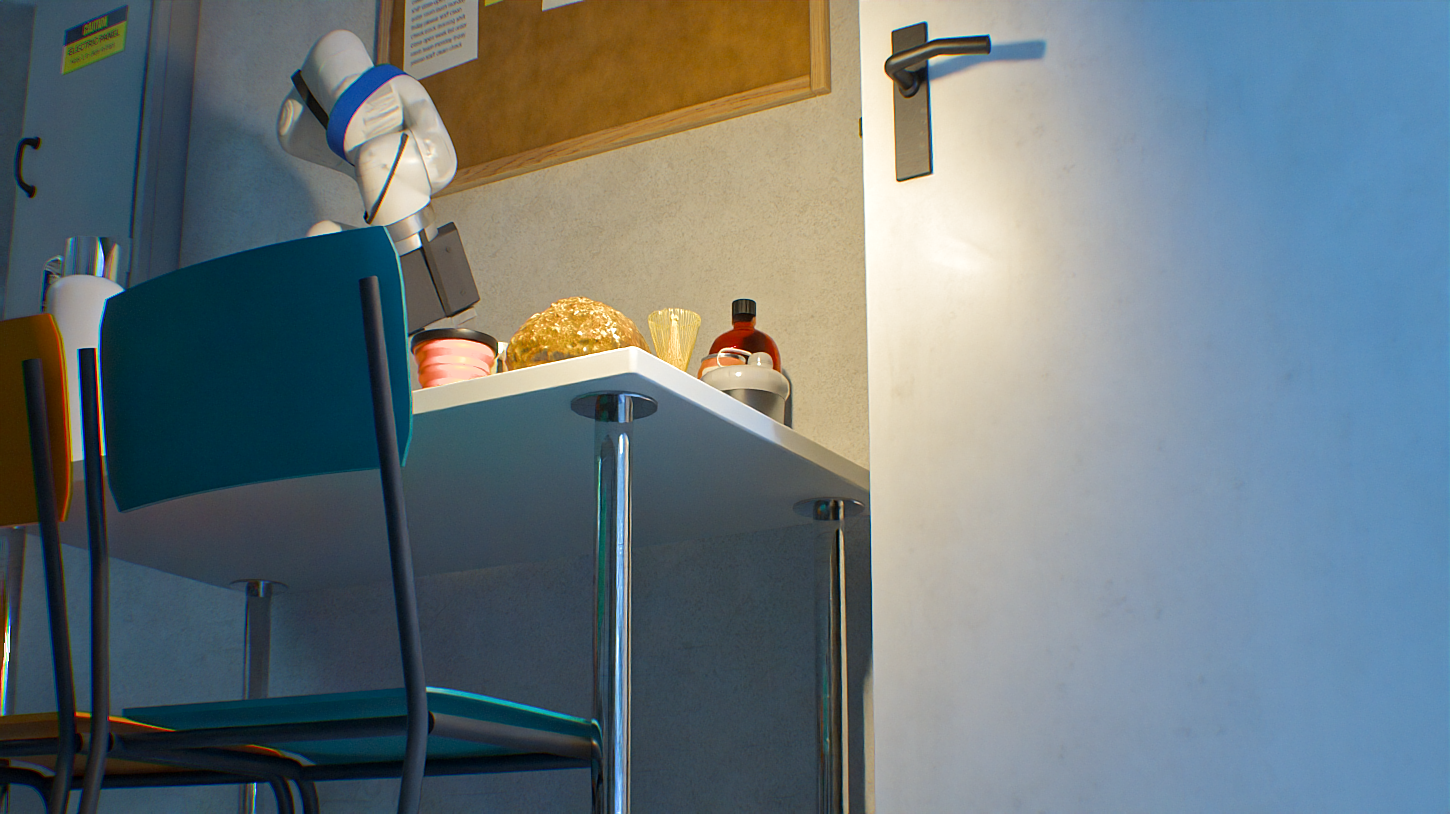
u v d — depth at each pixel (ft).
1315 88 5.787
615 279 8.759
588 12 9.108
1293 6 5.878
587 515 7.766
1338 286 5.628
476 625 8.786
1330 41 5.786
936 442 6.300
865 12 6.790
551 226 9.020
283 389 5.773
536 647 8.583
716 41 8.672
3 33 11.765
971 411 6.250
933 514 6.254
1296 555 5.545
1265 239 5.790
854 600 7.797
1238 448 5.712
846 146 8.250
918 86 6.580
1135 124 6.115
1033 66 6.367
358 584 9.114
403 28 9.746
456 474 7.164
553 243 8.993
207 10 10.693
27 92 10.966
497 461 6.988
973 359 6.283
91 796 6.005
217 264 5.912
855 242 8.132
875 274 6.557
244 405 5.843
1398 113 5.618
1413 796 5.208
